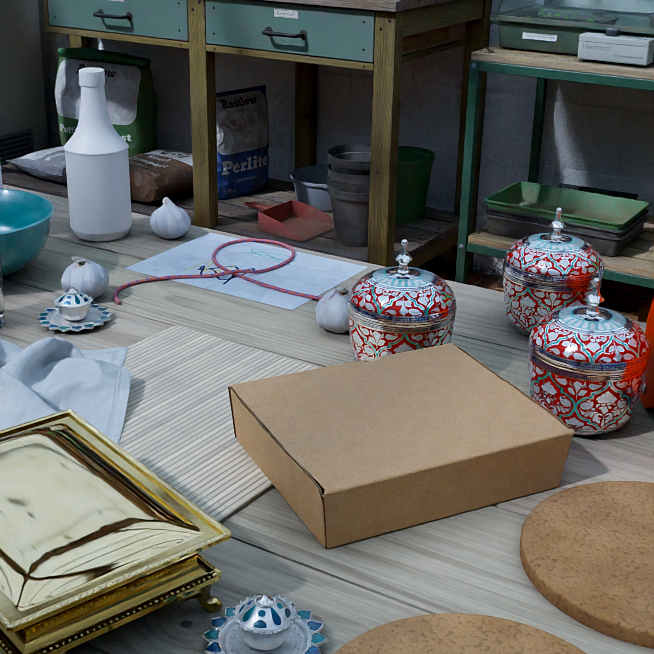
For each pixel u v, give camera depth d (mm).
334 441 815
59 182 3754
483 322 1172
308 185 3432
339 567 757
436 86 3440
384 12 2771
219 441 913
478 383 908
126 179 1387
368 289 997
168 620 701
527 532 780
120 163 1369
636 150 3172
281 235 3237
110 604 661
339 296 1123
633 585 724
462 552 777
